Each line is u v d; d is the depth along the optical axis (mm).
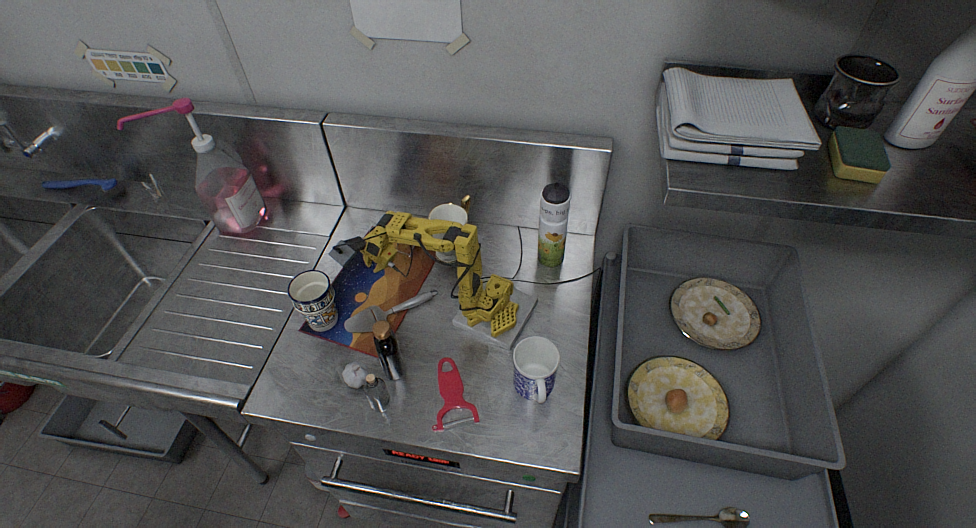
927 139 791
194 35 1074
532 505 1129
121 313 1454
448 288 1137
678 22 880
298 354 1033
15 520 1677
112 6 1057
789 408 990
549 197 1025
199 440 1852
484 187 1181
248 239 1251
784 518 879
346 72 1076
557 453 893
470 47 985
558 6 898
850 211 727
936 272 1188
